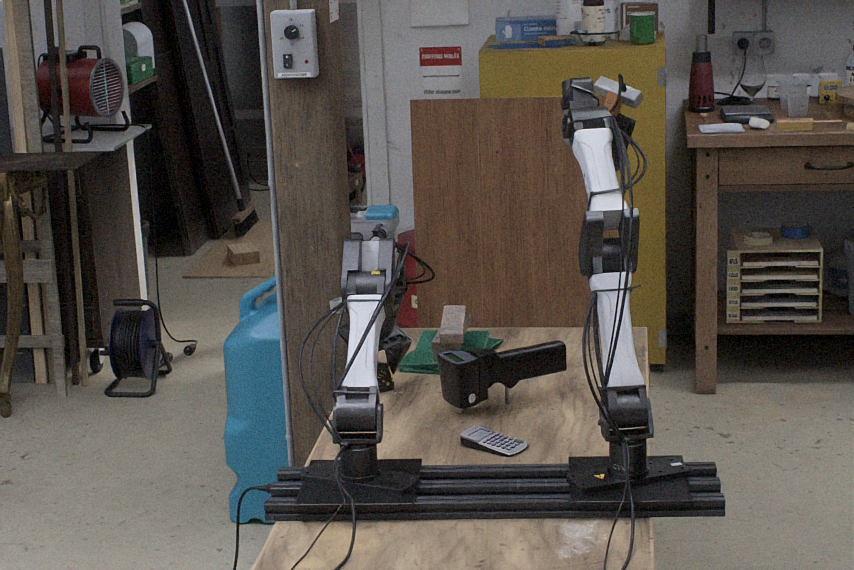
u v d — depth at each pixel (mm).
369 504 2646
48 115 5770
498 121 3736
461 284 3832
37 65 5894
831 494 4419
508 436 2969
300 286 3590
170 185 7176
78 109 5548
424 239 3820
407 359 3430
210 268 6995
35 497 4636
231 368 4291
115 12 5902
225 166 7823
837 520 4255
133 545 4291
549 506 2641
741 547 4123
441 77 5711
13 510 4552
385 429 3075
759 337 5778
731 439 4842
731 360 5546
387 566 2500
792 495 4424
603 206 2701
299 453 3702
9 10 5342
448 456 2929
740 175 5024
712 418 5018
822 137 4907
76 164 5026
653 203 5262
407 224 5878
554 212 3765
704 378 5214
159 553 4236
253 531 4345
